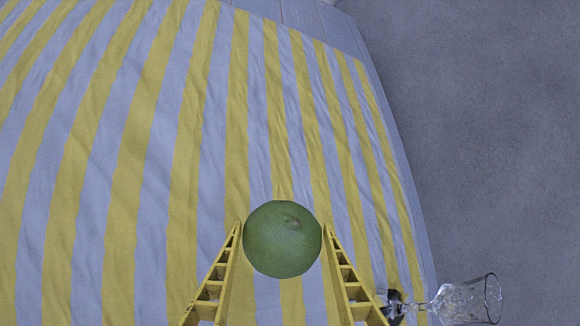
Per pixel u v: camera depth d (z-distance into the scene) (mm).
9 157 182
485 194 483
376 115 597
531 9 373
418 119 668
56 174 213
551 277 317
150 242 245
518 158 423
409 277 424
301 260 168
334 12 776
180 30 394
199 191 301
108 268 210
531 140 399
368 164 496
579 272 264
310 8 694
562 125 338
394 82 755
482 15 493
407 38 715
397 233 456
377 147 539
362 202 441
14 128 194
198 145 325
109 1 337
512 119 439
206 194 304
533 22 375
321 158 434
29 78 221
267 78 452
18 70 212
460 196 537
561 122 340
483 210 482
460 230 524
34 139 208
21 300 139
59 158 221
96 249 211
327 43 637
